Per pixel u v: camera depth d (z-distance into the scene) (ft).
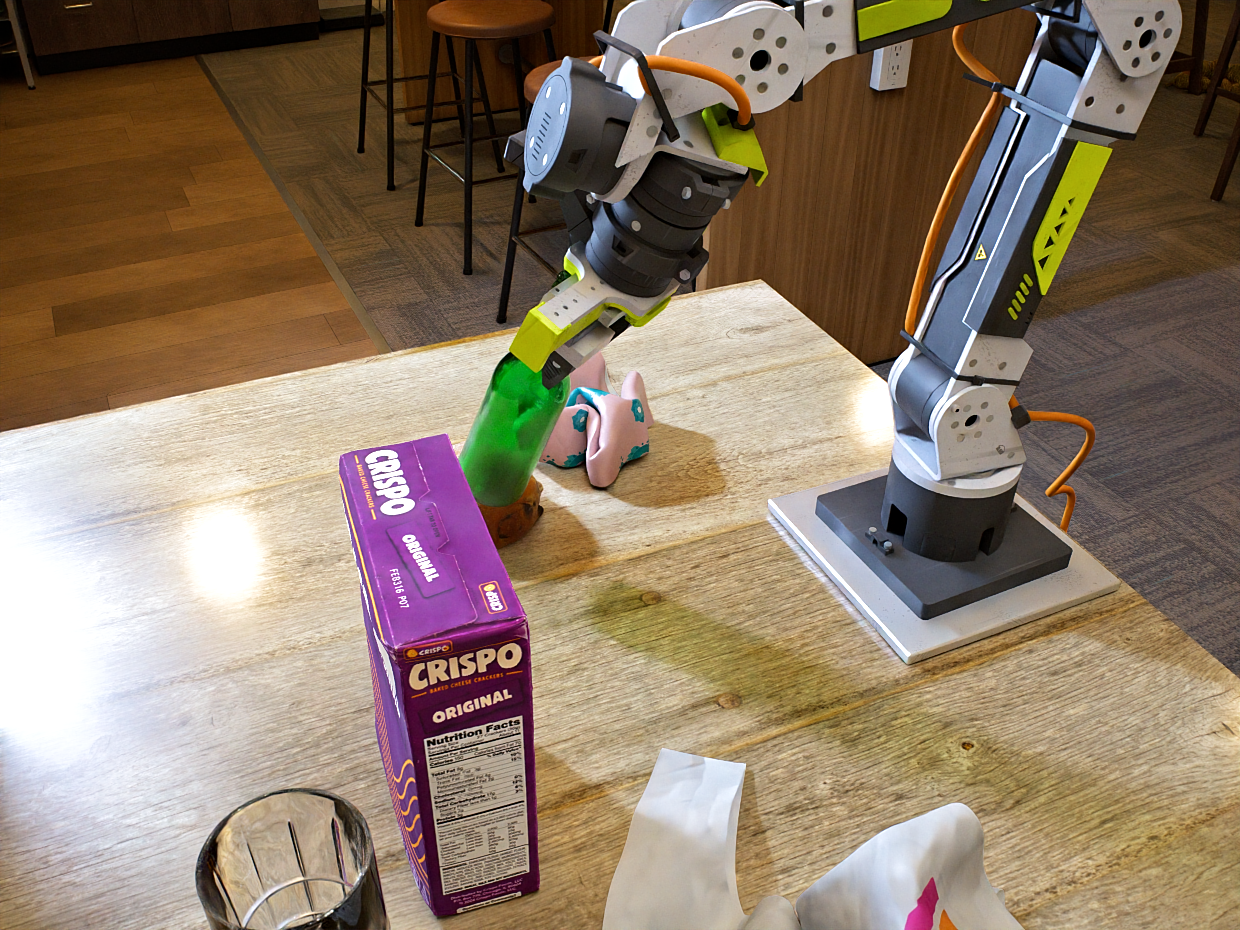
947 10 1.939
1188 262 10.585
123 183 11.994
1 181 12.060
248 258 10.454
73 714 2.414
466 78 9.455
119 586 2.755
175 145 12.959
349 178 12.106
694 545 2.907
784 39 1.878
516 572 2.815
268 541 2.904
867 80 7.405
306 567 2.822
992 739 2.382
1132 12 2.056
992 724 2.416
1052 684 2.513
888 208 8.085
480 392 3.508
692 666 2.554
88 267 10.294
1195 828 2.192
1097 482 7.658
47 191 11.816
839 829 2.194
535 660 2.566
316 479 3.128
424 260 10.431
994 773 2.307
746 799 2.253
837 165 7.670
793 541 2.923
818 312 8.318
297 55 16.025
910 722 2.421
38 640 2.597
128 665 2.536
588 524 2.974
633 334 3.820
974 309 2.405
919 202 8.189
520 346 2.088
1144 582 6.812
